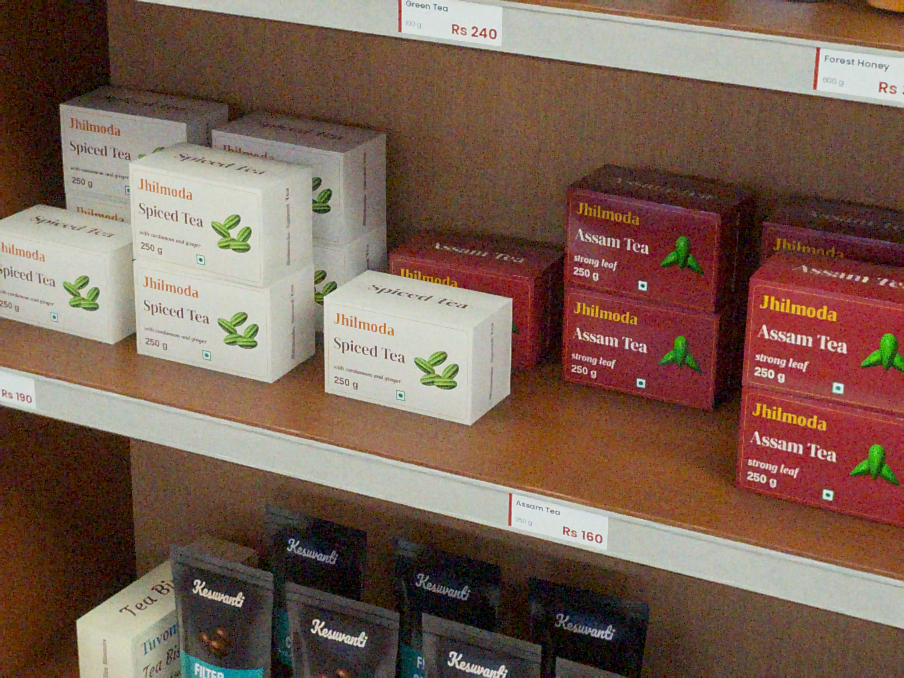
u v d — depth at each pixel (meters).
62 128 1.703
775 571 1.326
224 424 1.498
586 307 1.532
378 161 1.631
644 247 1.493
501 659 1.595
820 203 1.481
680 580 1.742
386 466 1.443
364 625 1.638
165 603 1.804
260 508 1.932
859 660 1.687
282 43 1.743
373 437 1.465
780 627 1.711
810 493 1.369
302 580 1.781
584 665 1.549
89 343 1.620
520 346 1.575
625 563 1.762
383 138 1.631
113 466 1.961
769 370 1.352
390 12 1.317
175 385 1.546
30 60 1.730
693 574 1.354
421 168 1.721
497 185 1.693
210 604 1.709
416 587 1.733
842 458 1.348
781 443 1.366
